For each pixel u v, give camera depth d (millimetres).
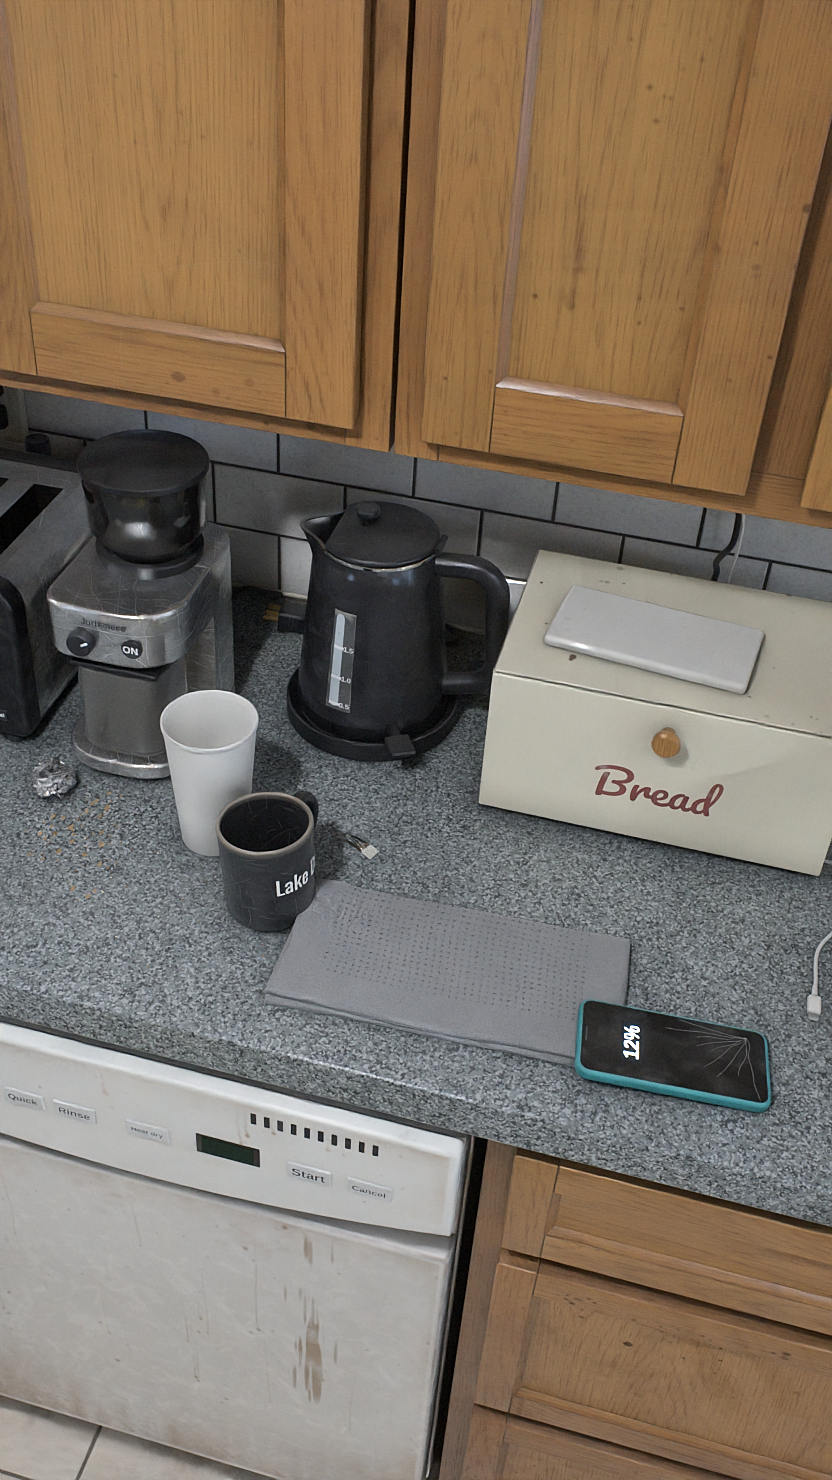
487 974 1197
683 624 1319
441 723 1442
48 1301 1523
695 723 1240
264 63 981
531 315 1041
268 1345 1454
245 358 1116
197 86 1002
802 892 1308
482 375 1072
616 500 1463
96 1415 1672
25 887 1261
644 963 1229
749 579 1479
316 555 1354
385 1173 1188
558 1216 1203
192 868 1290
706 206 962
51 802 1350
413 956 1208
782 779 1252
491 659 1398
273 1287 1378
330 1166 1203
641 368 1044
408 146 1019
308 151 1003
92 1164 1330
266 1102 1176
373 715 1398
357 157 996
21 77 1032
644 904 1285
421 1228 1225
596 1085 1124
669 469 1080
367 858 1313
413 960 1205
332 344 1089
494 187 984
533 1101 1109
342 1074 1127
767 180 935
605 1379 1346
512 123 955
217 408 1175
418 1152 1157
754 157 929
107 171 1059
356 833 1338
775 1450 1344
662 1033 1147
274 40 970
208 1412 1588
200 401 1151
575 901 1283
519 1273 1259
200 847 1296
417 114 988
